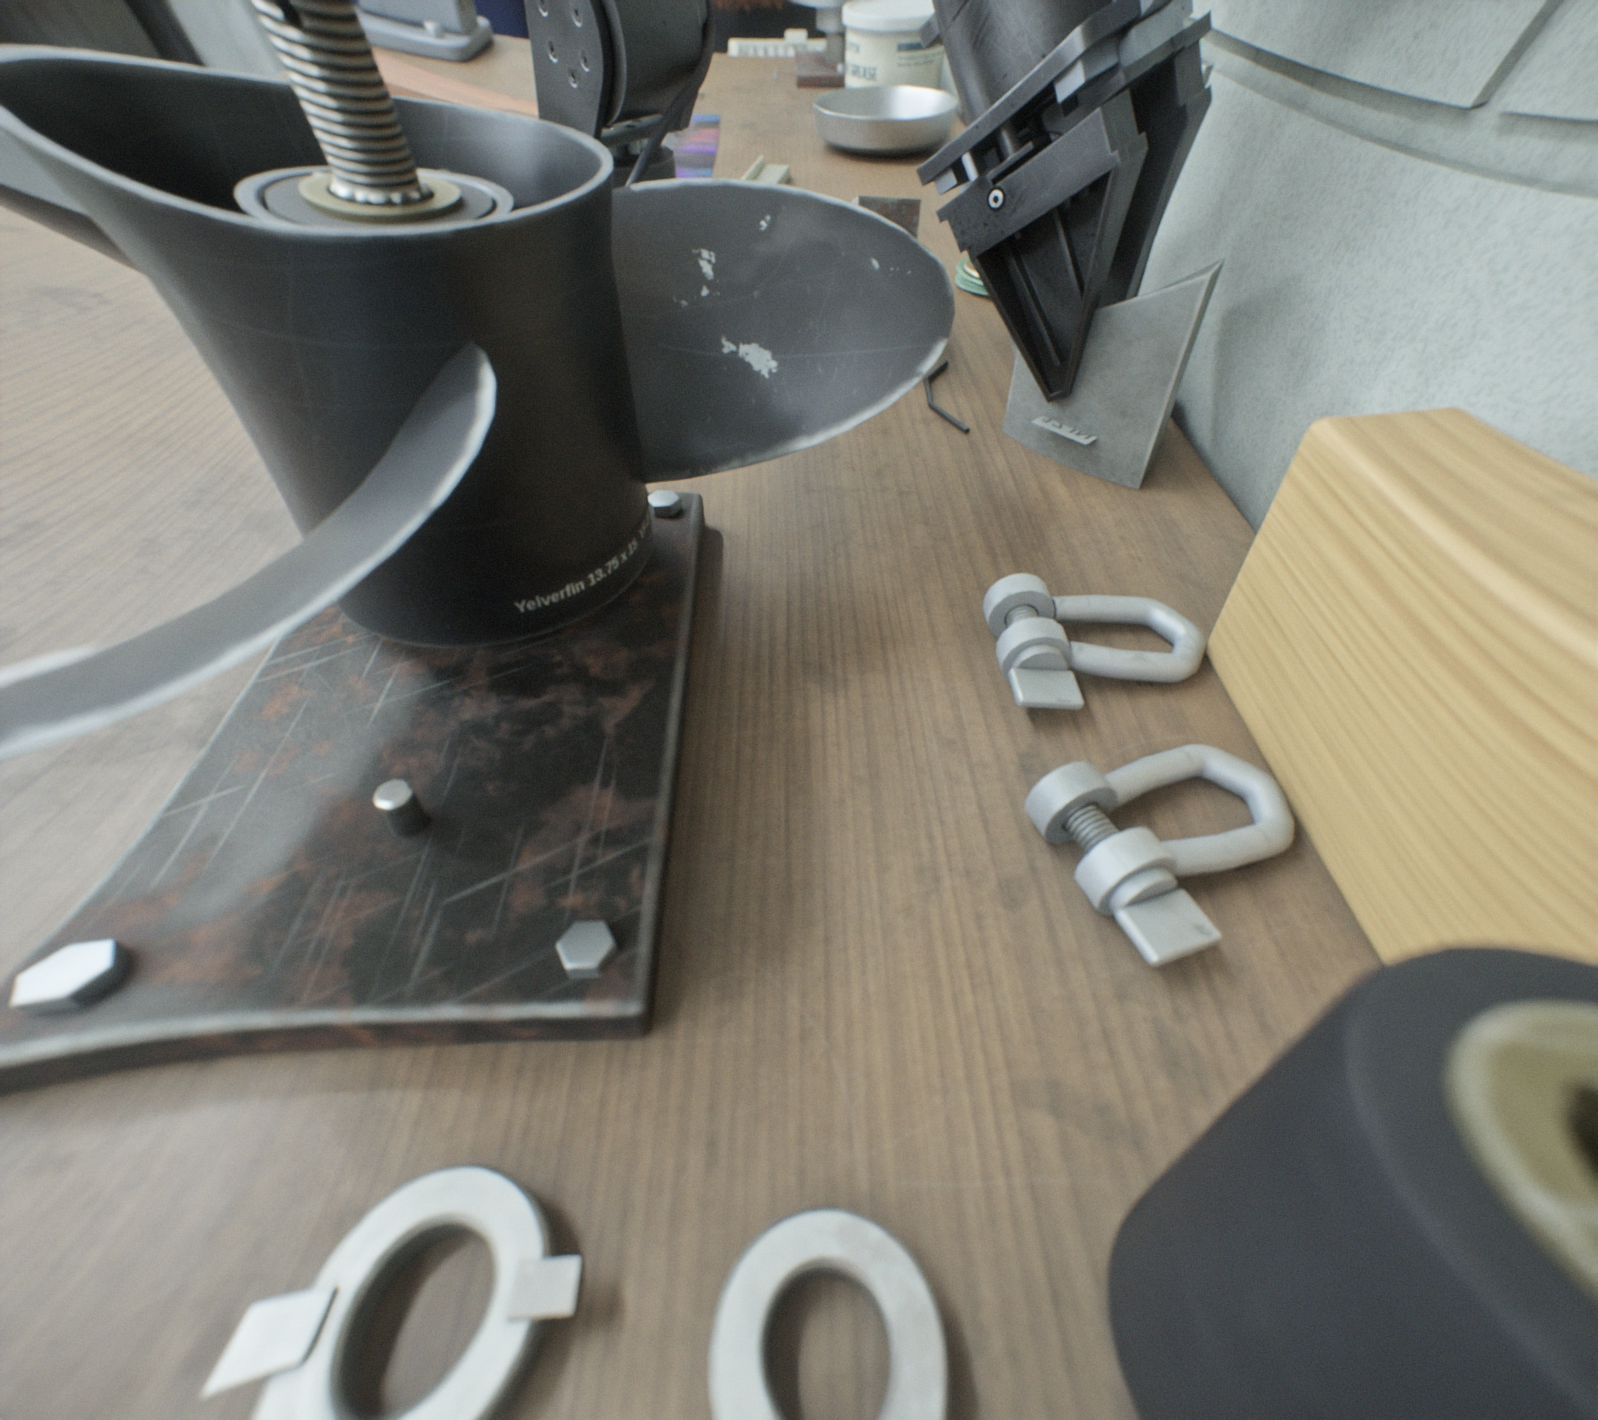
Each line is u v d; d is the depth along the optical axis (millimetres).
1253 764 265
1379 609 213
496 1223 165
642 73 428
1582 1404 80
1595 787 168
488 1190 169
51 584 325
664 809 232
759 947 219
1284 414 364
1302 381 353
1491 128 296
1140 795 256
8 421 404
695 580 314
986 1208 177
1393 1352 93
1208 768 254
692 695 286
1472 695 188
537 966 198
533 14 430
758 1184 180
